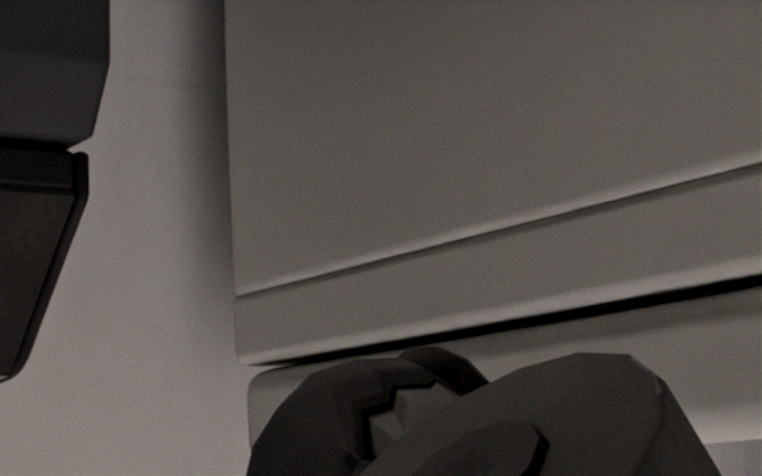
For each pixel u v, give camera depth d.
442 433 0.063
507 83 0.504
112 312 0.710
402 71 0.555
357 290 0.573
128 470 0.701
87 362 0.697
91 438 0.691
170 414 0.721
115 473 0.696
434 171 0.536
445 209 0.529
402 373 0.080
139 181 0.731
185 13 0.765
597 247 0.463
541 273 0.485
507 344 0.500
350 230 0.579
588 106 0.469
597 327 0.464
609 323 0.460
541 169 0.487
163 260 0.733
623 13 0.457
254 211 0.641
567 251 0.475
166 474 0.713
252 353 0.638
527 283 0.490
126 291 0.717
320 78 0.602
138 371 0.713
